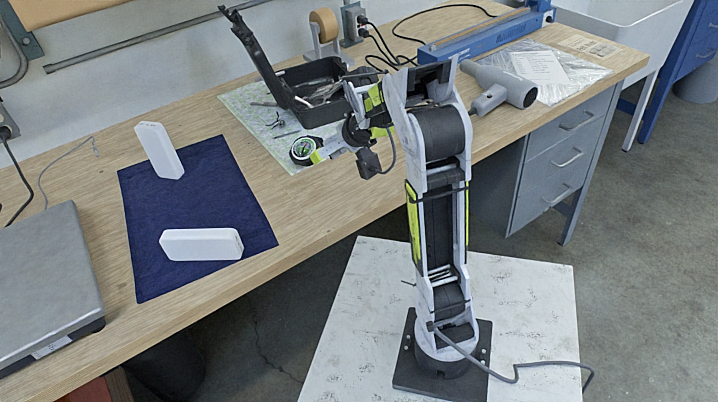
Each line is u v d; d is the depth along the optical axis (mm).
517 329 735
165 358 1426
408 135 472
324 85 1368
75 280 796
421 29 1632
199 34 1350
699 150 2381
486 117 1182
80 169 1171
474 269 832
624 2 2095
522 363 683
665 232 1992
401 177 1033
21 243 879
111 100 1304
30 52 1101
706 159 2324
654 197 2156
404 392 676
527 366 682
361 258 875
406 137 490
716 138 2443
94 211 1040
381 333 752
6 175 1183
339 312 790
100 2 900
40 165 1203
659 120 2608
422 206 524
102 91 1277
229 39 1412
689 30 1998
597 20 1698
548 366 685
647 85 2139
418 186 503
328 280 1964
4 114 1125
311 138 1080
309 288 1941
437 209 573
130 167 1149
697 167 2285
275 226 952
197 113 1328
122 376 1577
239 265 881
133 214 1014
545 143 1343
